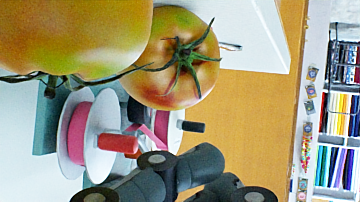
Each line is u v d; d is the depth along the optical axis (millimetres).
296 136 4816
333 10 5659
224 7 347
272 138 2280
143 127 851
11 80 199
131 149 562
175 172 178
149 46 333
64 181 999
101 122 627
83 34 180
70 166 632
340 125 7488
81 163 630
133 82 339
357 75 7404
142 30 198
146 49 333
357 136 7399
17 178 829
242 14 369
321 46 4779
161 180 174
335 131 7446
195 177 182
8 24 176
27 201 867
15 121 806
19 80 200
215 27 455
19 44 179
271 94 2283
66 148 616
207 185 204
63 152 609
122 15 187
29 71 192
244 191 194
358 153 7386
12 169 812
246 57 760
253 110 2298
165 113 971
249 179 2298
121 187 165
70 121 615
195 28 348
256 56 724
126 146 562
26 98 831
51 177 944
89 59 187
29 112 845
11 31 177
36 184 892
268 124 2284
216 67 356
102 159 643
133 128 804
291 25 2268
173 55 336
